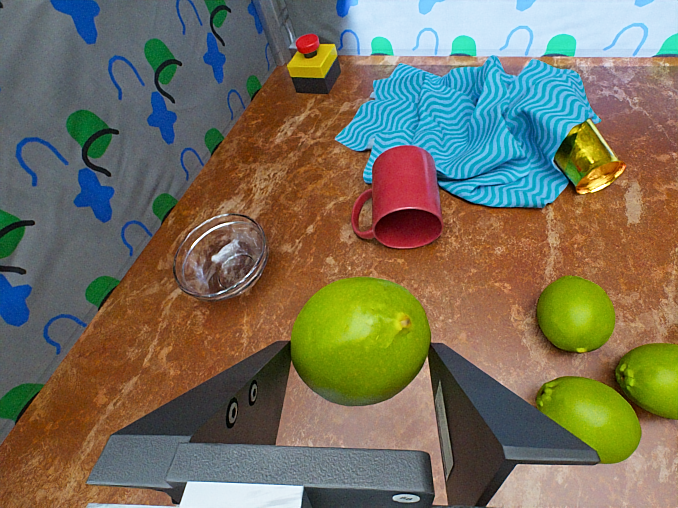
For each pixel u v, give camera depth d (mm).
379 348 139
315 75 620
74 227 438
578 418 268
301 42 606
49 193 406
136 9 454
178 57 522
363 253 450
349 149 558
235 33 614
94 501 359
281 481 67
